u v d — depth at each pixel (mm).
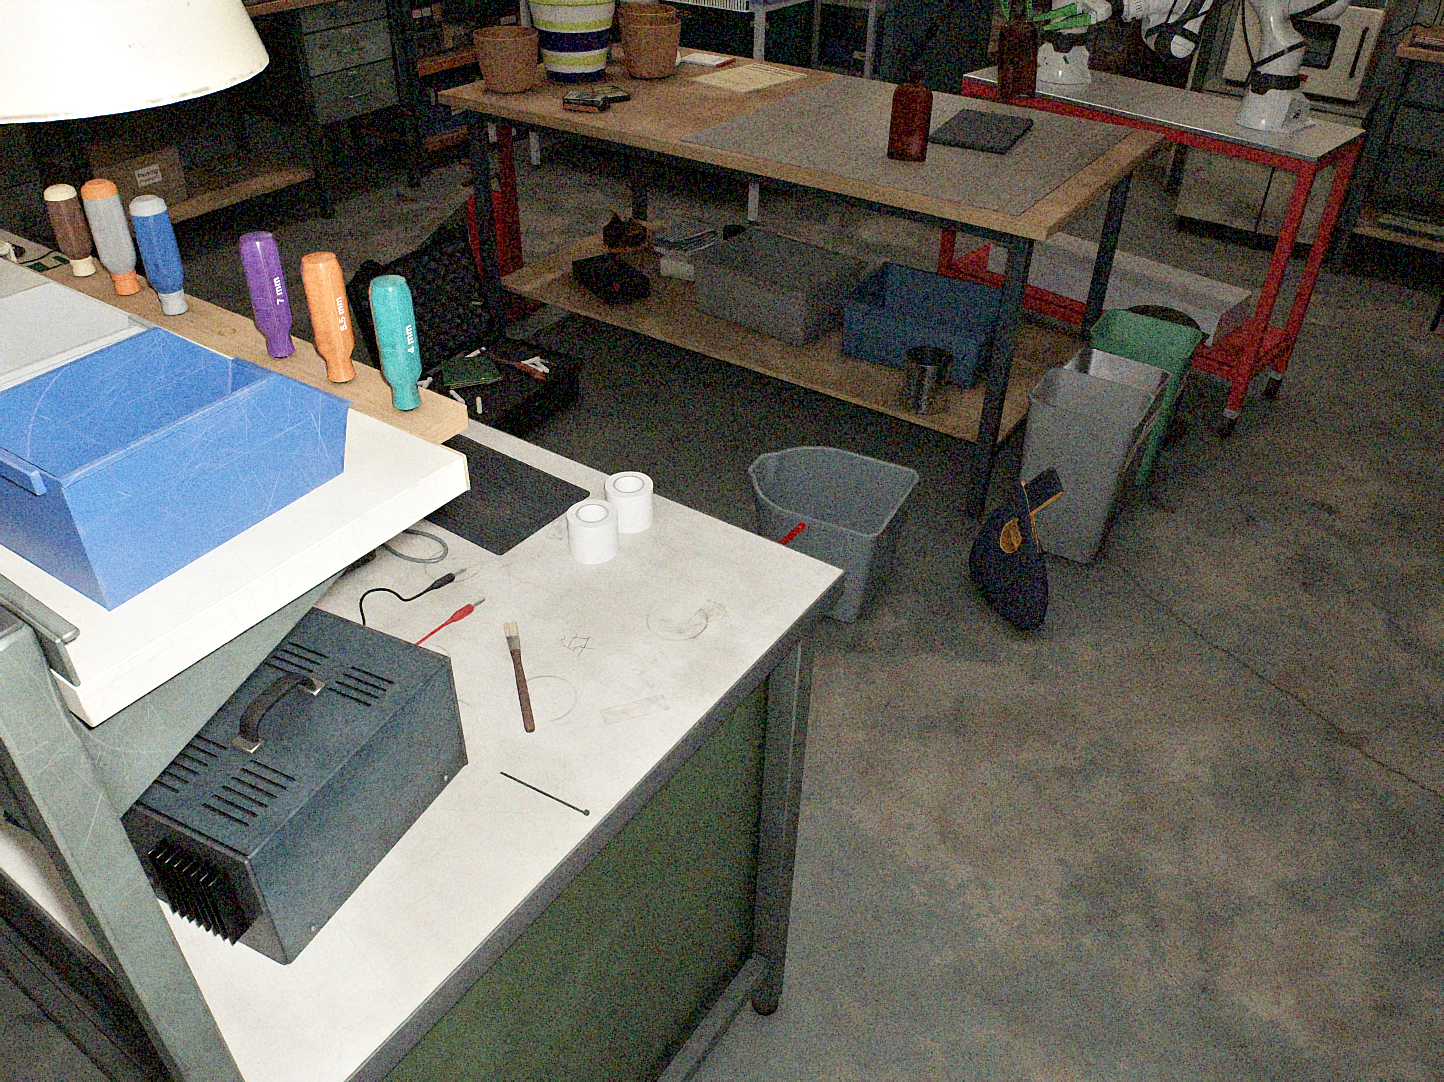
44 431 562
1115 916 1864
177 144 4444
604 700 1070
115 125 4204
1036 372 3042
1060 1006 1726
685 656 1123
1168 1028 1696
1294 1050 1666
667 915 1312
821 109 2999
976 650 2413
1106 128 2919
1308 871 1942
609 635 1147
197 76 496
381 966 831
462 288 3232
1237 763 2153
